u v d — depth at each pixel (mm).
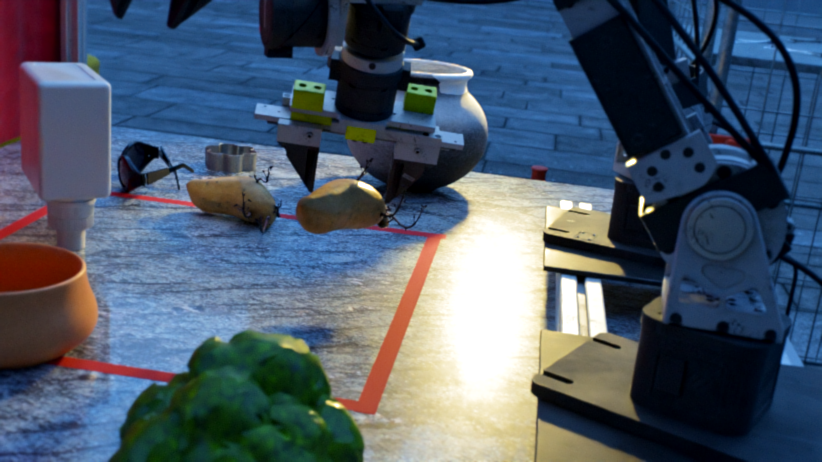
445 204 1334
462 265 1101
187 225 1142
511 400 796
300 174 982
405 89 931
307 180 990
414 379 816
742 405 645
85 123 976
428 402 779
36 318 749
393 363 841
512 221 1287
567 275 979
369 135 935
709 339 642
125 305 904
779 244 627
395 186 995
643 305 1035
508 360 870
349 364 831
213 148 1425
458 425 748
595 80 622
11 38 1410
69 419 701
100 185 1002
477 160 1356
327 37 857
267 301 946
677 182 625
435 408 770
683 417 665
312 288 990
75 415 707
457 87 1326
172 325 872
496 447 722
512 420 764
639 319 995
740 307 667
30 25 1469
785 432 665
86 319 788
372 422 739
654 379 672
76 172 987
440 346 884
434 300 991
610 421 673
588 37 615
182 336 852
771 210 623
